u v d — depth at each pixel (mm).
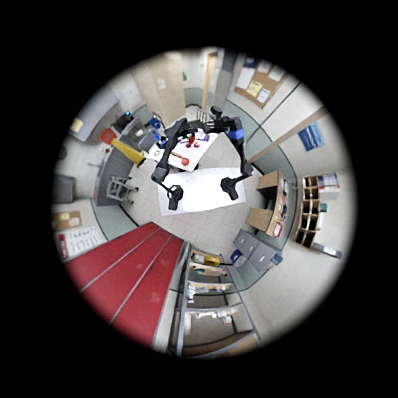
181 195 742
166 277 359
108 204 614
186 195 755
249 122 509
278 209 745
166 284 278
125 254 258
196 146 556
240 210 1444
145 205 1254
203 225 1384
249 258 740
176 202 727
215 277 885
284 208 730
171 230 1330
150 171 1234
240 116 536
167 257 657
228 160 1386
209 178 770
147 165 1213
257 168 1414
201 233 1386
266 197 1429
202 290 427
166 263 550
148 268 336
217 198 785
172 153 557
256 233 1442
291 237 450
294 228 455
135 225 1122
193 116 1222
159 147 518
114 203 830
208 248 1413
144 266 322
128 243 395
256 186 1474
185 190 752
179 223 1342
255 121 402
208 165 1352
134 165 1150
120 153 509
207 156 1343
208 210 1382
